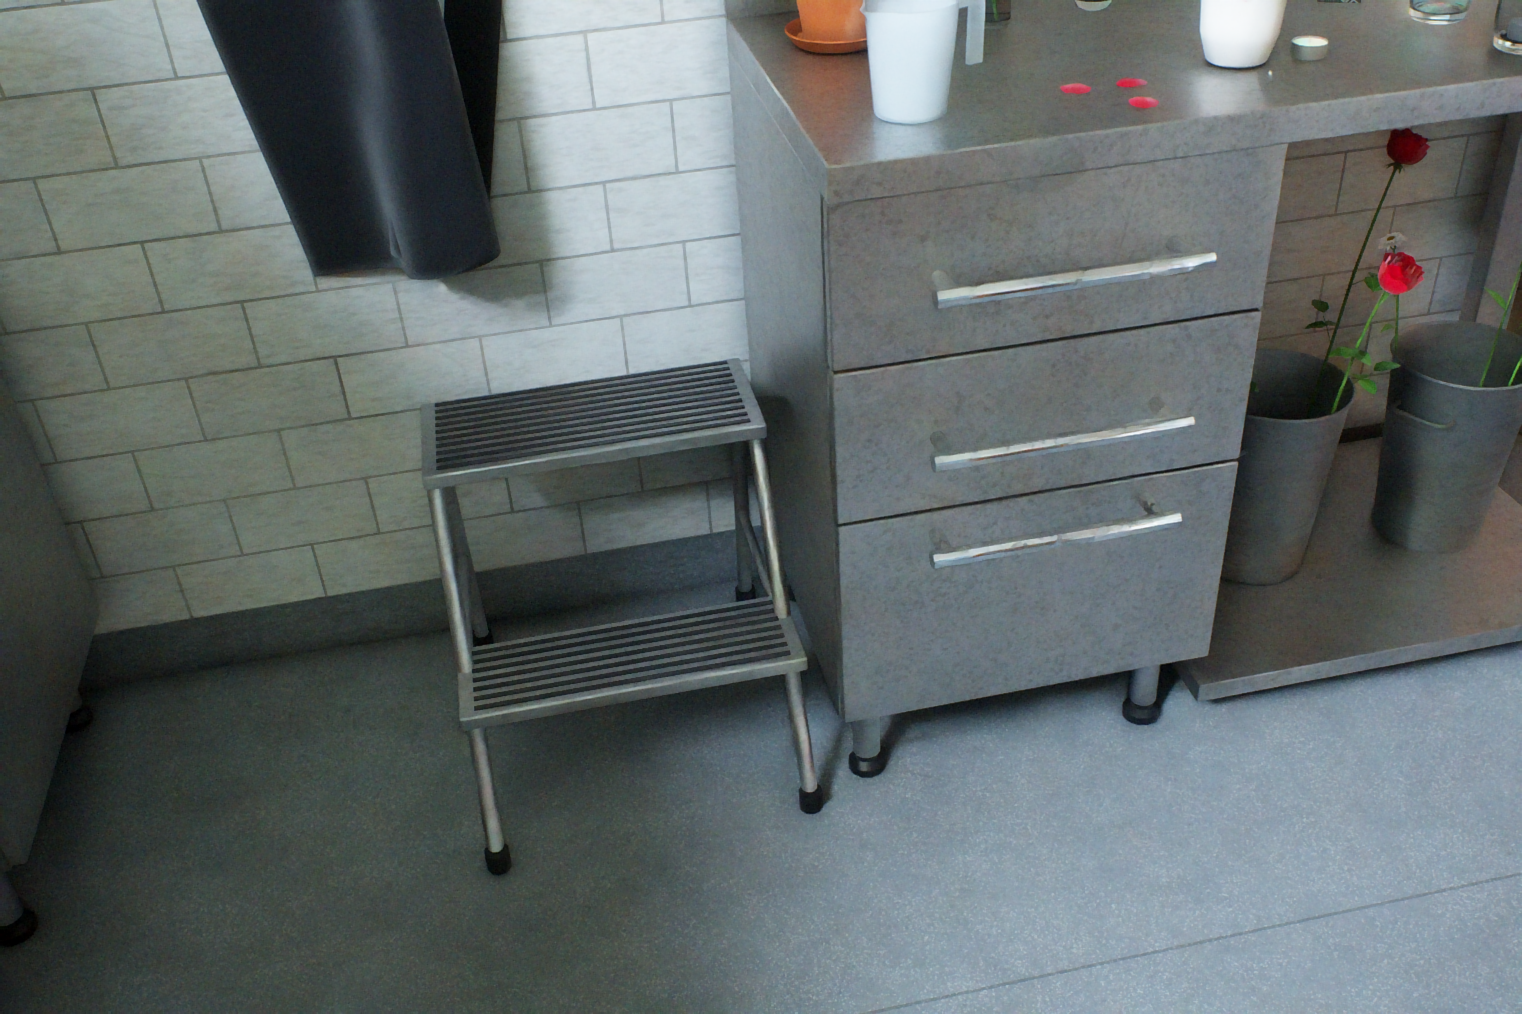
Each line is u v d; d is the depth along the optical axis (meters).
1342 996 1.633
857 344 1.522
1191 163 1.484
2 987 1.748
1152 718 2.009
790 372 1.782
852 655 1.762
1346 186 2.165
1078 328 1.568
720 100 1.897
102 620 2.141
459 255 1.792
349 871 1.871
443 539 1.812
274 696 2.167
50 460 1.985
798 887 1.807
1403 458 2.092
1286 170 2.129
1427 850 1.800
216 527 2.094
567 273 1.988
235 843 1.923
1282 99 1.472
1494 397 1.969
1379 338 2.336
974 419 1.606
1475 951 1.672
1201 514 1.752
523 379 2.063
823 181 1.414
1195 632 1.861
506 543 2.212
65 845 1.937
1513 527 2.192
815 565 1.830
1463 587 2.081
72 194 1.796
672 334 2.072
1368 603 2.063
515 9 1.781
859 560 1.683
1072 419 1.633
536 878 1.843
